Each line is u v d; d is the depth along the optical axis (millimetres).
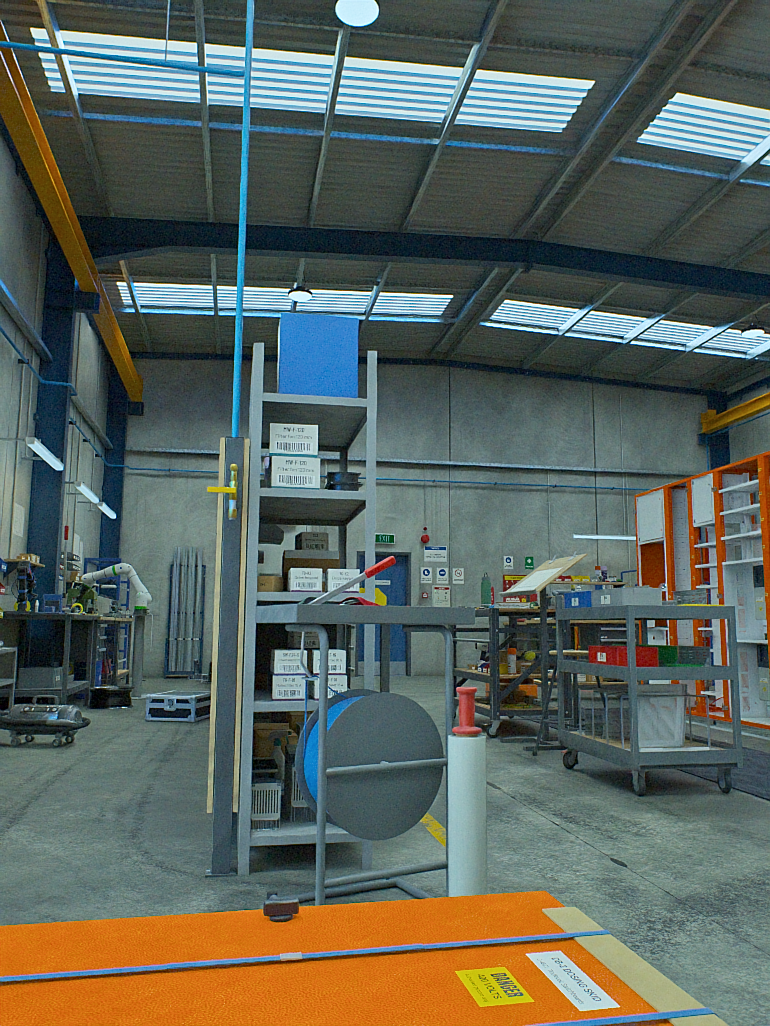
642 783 3884
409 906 1136
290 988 875
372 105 7423
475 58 6605
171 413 13310
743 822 3391
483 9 6275
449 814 2059
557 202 9261
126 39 6444
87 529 11605
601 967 934
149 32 6416
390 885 2511
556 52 6629
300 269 10428
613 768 4694
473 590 13866
